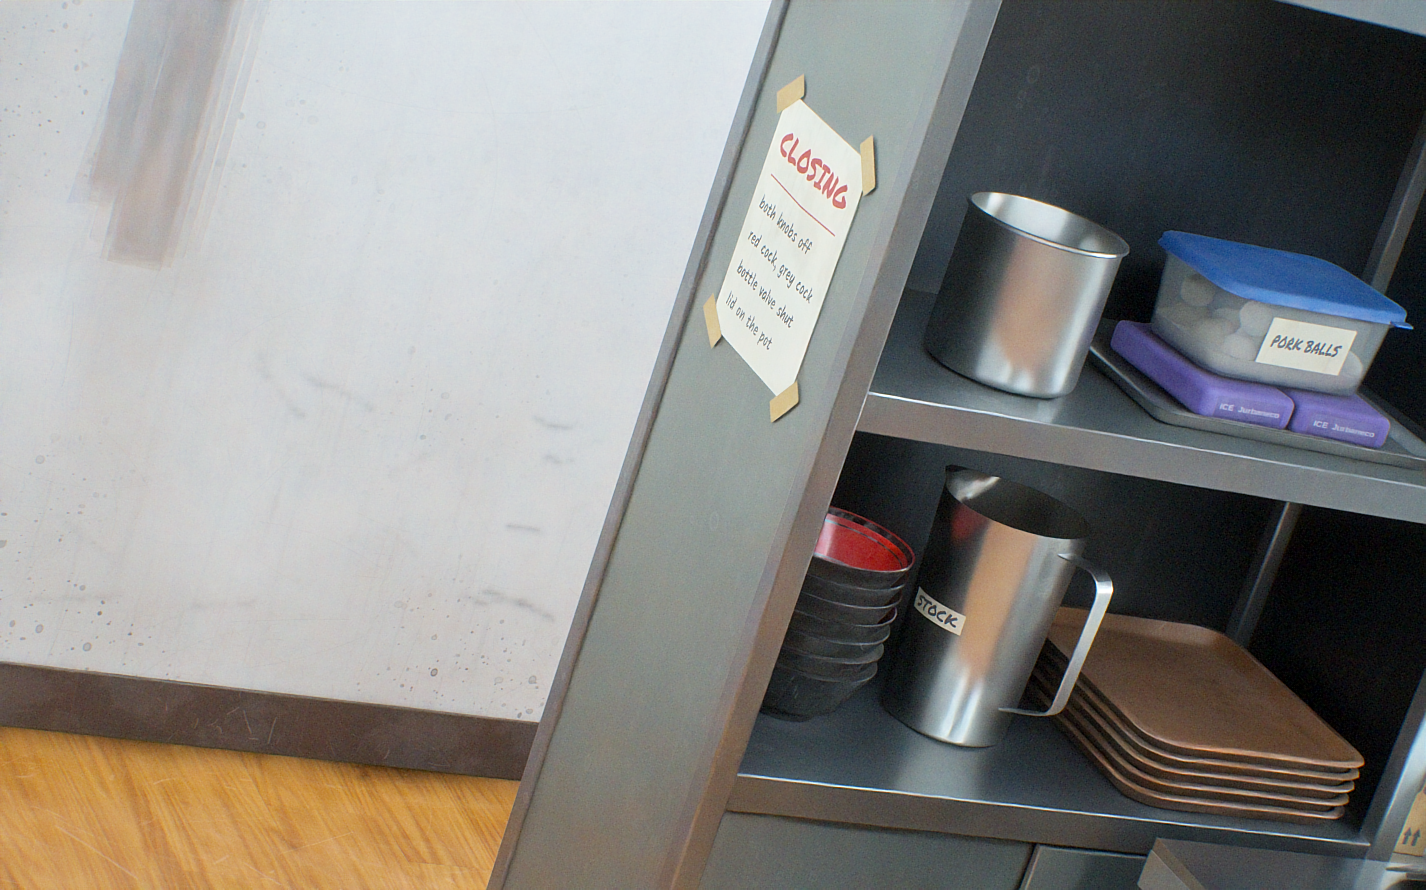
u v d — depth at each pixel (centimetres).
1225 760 306.2
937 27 268.8
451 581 446.6
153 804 423.2
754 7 429.7
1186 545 332.3
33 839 405.6
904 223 269.6
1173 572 333.1
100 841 410.2
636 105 429.1
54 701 431.7
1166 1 307.2
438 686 452.2
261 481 430.9
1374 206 324.5
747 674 281.2
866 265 272.6
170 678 437.2
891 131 272.9
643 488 302.9
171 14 402.5
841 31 282.6
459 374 435.0
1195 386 297.0
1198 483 290.8
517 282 432.9
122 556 428.0
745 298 290.6
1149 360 303.2
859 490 316.0
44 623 427.7
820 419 275.7
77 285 411.6
